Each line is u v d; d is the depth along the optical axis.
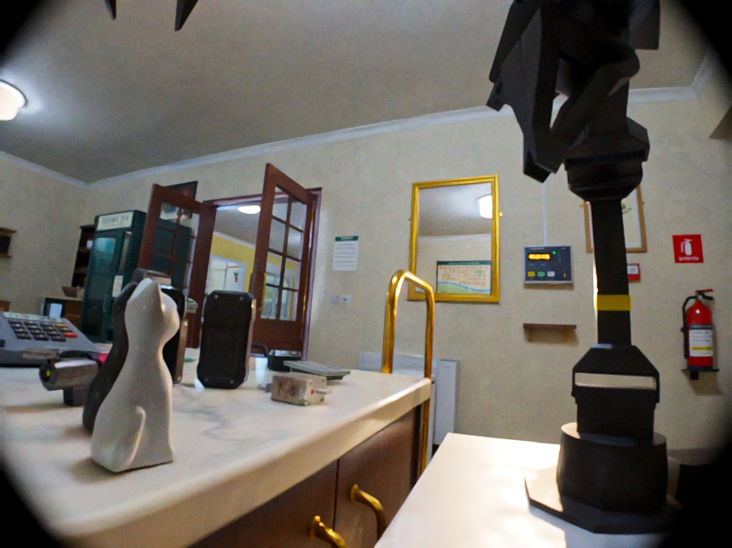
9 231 4.121
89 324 3.570
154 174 4.597
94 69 2.609
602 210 0.473
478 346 2.634
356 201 3.288
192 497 0.182
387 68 2.557
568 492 0.386
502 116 2.894
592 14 0.149
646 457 0.344
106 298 3.352
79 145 3.944
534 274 2.502
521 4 0.189
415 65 2.503
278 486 0.254
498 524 0.345
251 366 0.716
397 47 2.343
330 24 2.180
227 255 8.176
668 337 2.150
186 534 0.176
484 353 2.608
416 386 0.622
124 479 0.175
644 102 2.461
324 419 0.352
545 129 0.151
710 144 2.219
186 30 2.244
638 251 2.304
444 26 2.129
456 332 2.716
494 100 0.237
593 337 2.341
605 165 0.434
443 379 2.492
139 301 0.202
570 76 0.175
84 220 5.160
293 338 3.128
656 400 0.381
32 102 3.010
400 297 2.945
